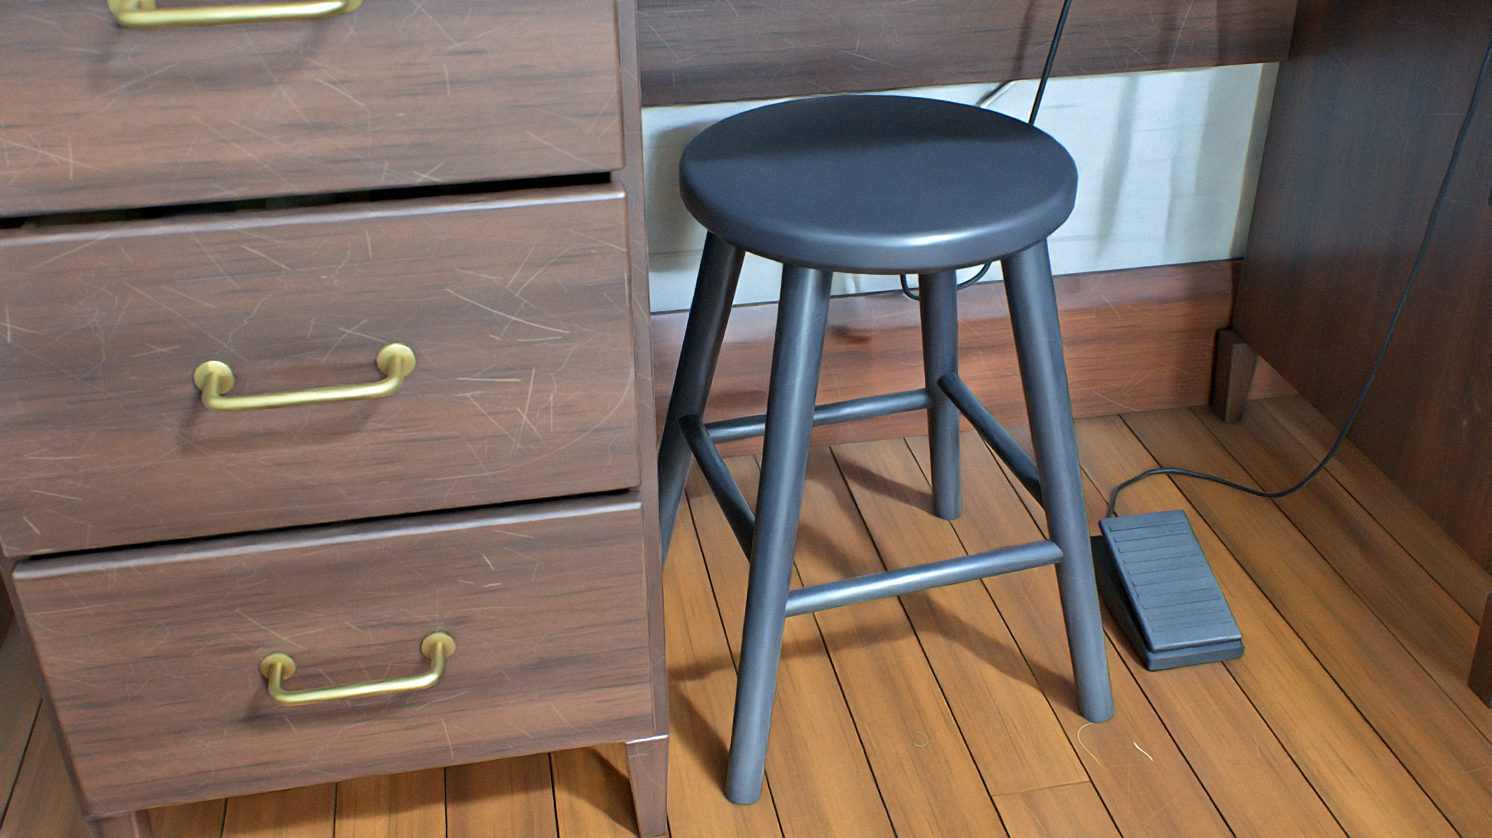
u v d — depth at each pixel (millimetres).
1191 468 1539
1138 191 1521
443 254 815
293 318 816
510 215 811
